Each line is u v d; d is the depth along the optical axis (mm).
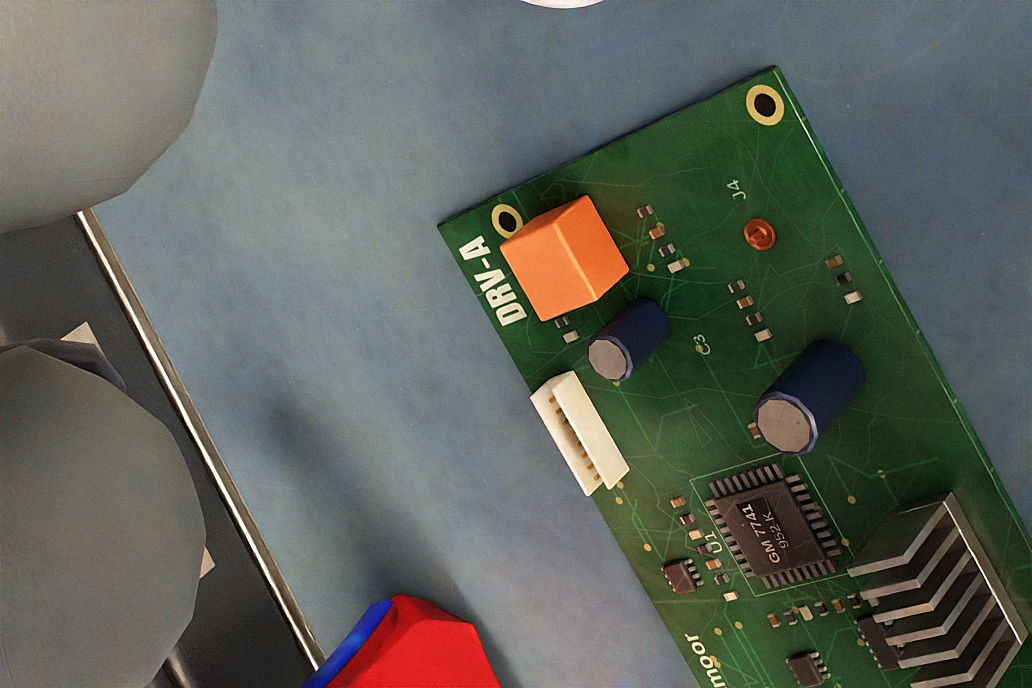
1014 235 280
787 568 325
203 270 374
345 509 382
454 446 359
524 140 319
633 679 360
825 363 297
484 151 325
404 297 349
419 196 337
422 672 362
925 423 300
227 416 389
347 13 328
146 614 129
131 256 383
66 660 126
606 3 300
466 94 322
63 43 116
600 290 311
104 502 127
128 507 128
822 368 296
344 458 376
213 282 374
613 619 356
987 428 297
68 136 119
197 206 367
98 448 128
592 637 361
